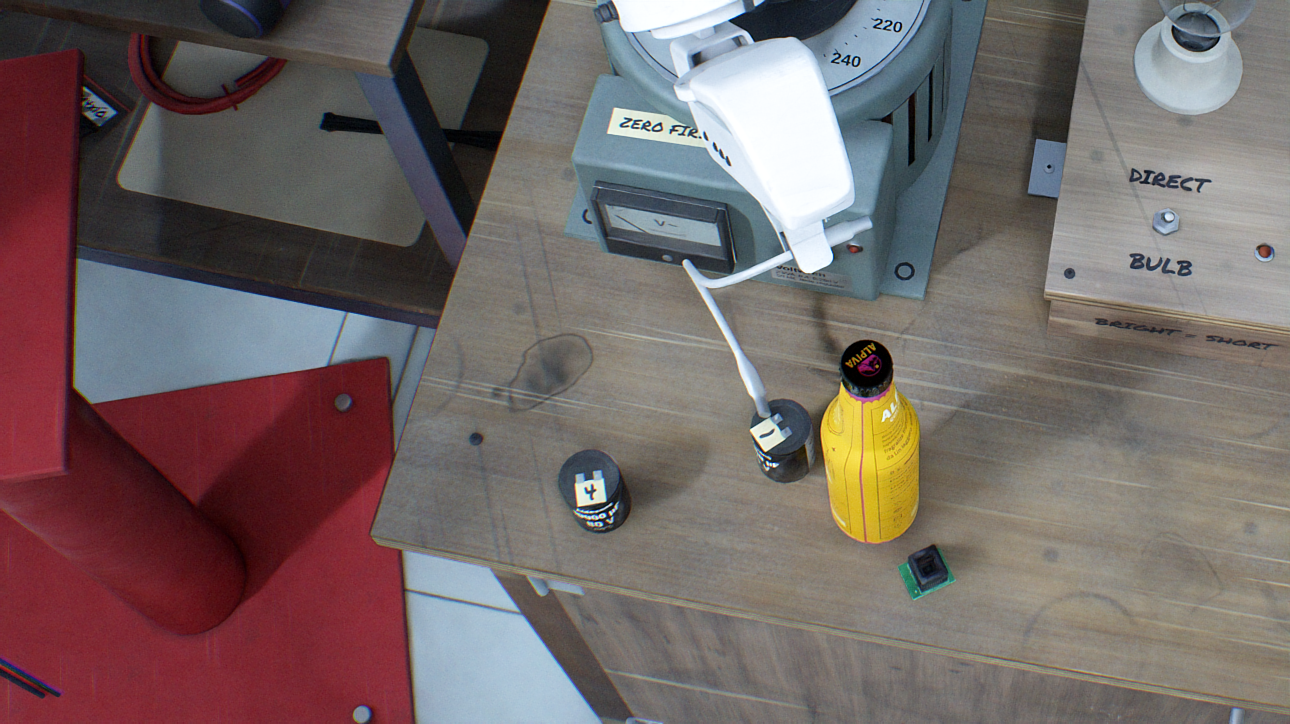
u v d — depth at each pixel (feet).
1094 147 3.867
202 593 5.930
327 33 4.253
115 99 5.995
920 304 3.955
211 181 5.867
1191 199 3.824
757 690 4.837
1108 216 3.793
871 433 3.231
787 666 4.526
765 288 3.948
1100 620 3.658
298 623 6.186
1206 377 3.919
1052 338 3.938
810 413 3.822
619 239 3.754
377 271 5.777
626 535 3.673
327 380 6.611
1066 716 4.504
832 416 3.326
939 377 3.879
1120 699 4.261
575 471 3.552
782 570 3.662
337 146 5.959
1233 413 3.885
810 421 3.634
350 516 6.379
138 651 6.092
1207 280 3.740
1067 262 3.738
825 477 3.760
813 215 2.801
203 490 6.380
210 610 6.042
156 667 6.072
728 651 4.493
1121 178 3.837
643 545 3.666
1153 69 3.923
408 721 6.061
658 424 3.788
